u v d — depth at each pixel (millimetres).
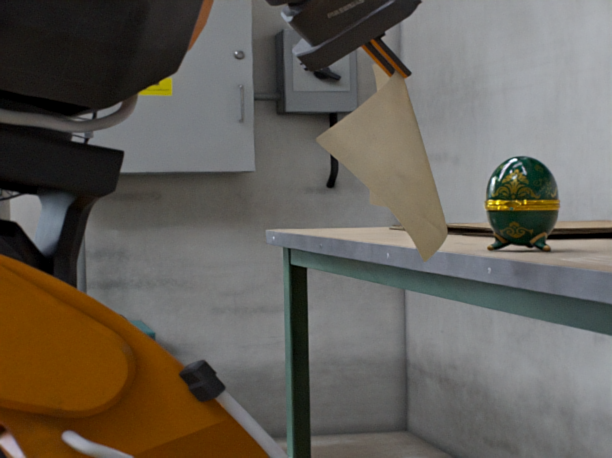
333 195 3919
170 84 3568
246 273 3864
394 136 1138
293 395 2122
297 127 3884
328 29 1112
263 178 3865
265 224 3872
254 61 3846
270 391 3893
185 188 3812
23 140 592
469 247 1356
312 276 3912
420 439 3848
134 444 603
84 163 603
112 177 608
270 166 3869
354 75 3794
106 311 597
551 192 1235
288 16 1109
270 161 3868
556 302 1092
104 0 564
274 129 3868
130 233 3779
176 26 601
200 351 3839
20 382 573
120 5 567
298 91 3757
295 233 1932
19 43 561
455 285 1332
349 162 1122
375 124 1136
